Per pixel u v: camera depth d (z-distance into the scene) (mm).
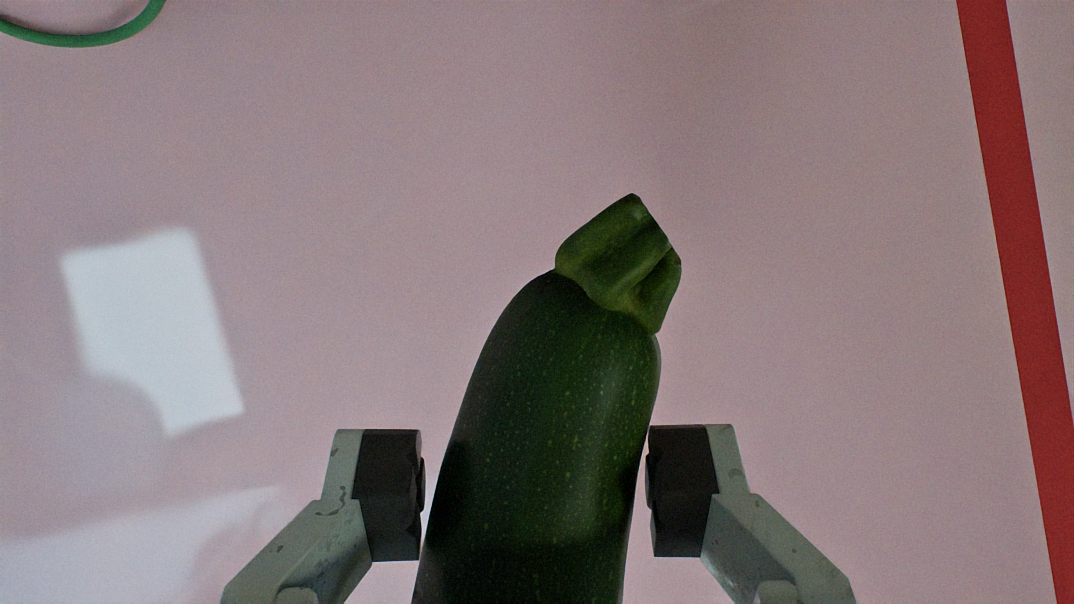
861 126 338
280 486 355
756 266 345
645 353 154
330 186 339
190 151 336
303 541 139
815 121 337
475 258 343
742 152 339
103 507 356
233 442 352
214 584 361
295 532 140
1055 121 338
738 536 143
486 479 151
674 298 346
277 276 343
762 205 342
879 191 341
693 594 364
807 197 341
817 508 359
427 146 337
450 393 351
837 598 129
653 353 156
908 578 364
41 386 348
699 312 347
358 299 345
